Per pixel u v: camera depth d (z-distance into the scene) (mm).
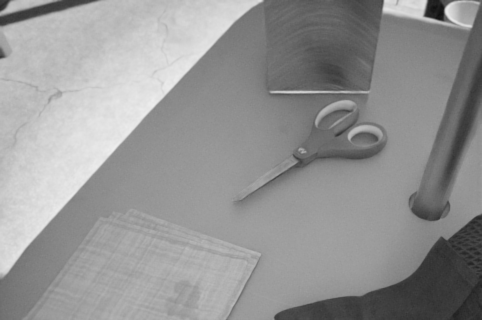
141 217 441
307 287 410
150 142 498
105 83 1665
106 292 396
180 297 396
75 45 1775
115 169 475
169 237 428
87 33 1817
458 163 401
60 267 414
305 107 534
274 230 442
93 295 394
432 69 578
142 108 1603
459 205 466
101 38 1803
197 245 424
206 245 424
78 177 1431
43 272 411
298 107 533
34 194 1391
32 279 406
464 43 611
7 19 1849
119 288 398
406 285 398
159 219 441
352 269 422
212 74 561
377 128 504
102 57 1742
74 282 400
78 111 1585
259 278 414
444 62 586
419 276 396
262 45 593
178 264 413
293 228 444
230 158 488
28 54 1738
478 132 521
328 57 507
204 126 512
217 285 403
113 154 486
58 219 440
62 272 407
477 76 330
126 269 408
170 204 454
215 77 558
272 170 471
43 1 1922
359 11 466
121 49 1771
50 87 1645
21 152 1478
